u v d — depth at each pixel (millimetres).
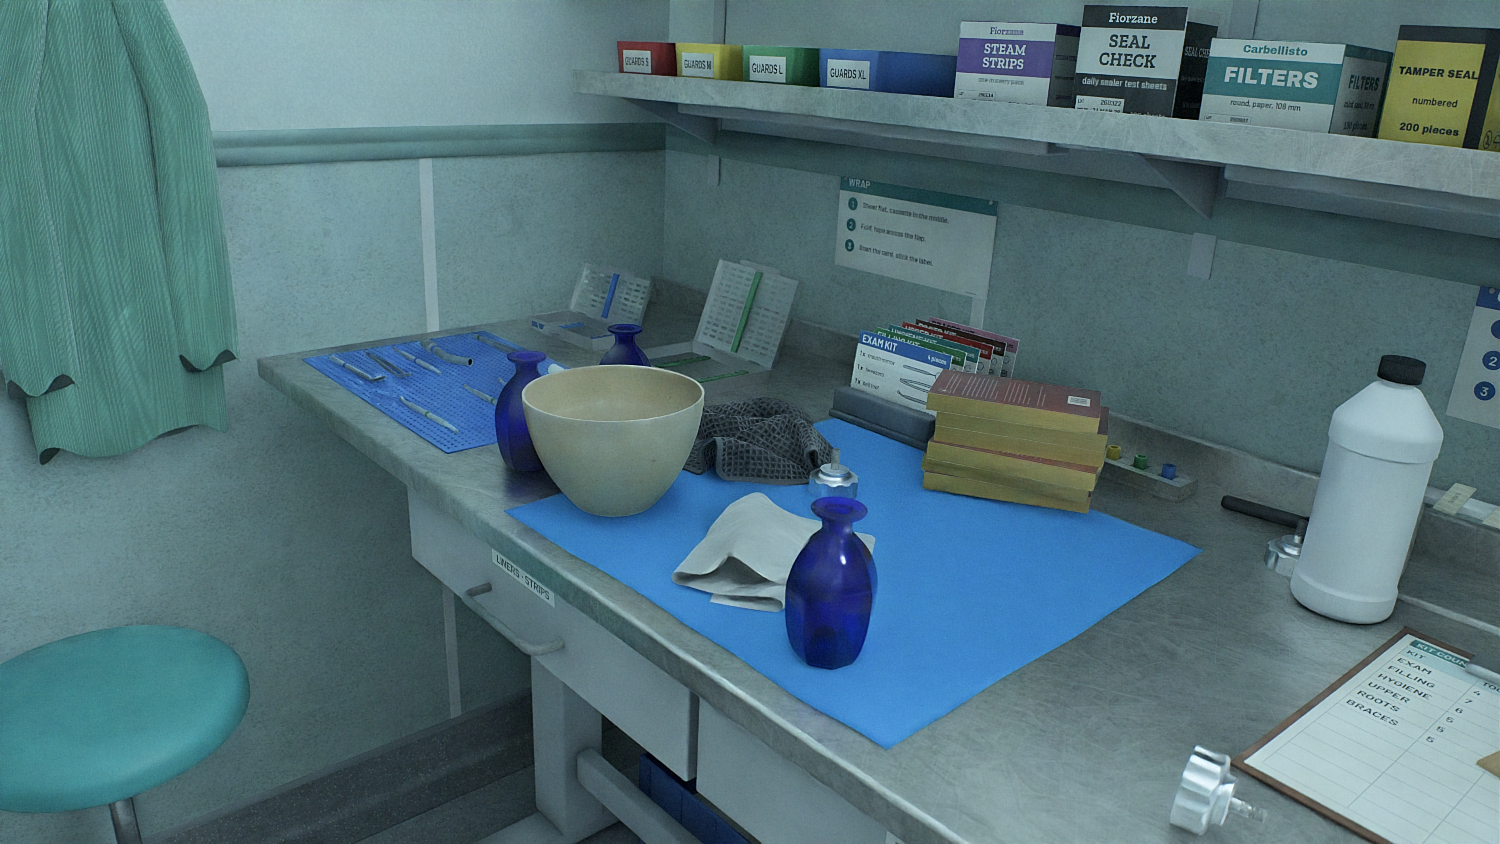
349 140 1553
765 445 1175
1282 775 693
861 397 1327
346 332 1645
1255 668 829
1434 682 809
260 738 1740
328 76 1512
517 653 2068
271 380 1467
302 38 1471
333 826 1856
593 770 1722
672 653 825
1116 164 1302
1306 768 701
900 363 1309
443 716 1989
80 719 1130
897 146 1555
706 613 875
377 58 1552
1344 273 1125
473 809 1923
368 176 1596
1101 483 1194
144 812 1634
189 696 1186
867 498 1121
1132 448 1282
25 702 1151
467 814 1909
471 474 1134
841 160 1635
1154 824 649
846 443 1278
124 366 1369
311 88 1501
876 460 1228
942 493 1144
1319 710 768
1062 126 1063
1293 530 1091
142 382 1392
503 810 1925
